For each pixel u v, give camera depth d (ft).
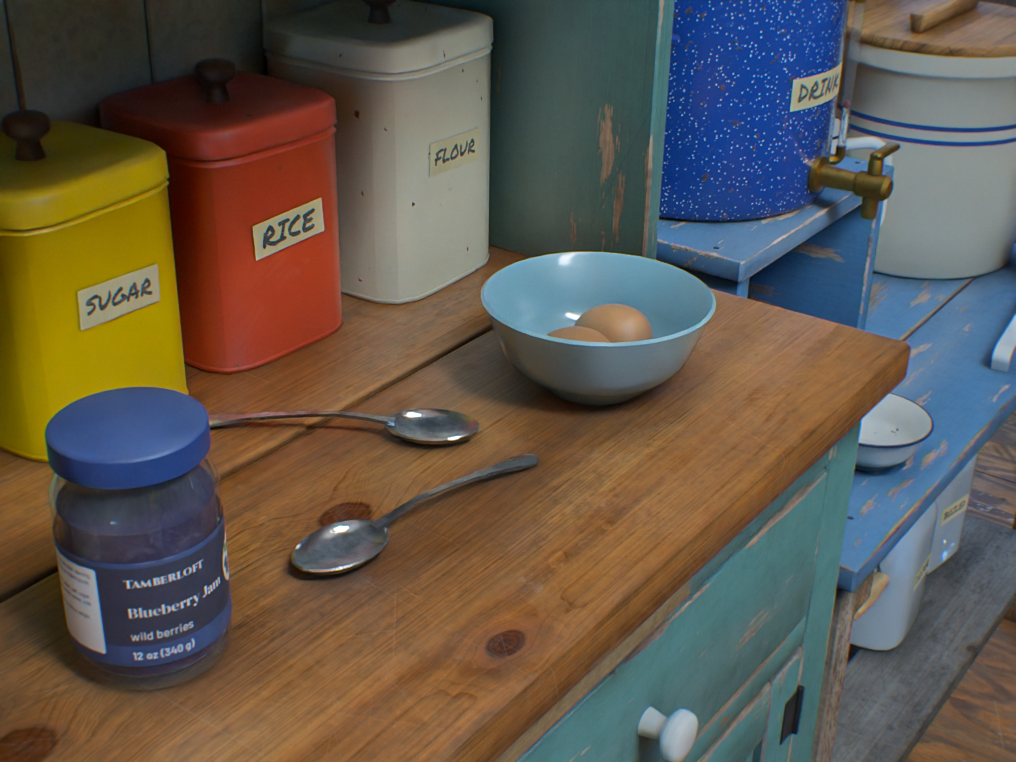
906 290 5.750
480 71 3.418
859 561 3.993
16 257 2.548
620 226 3.515
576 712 2.503
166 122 2.899
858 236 4.755
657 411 2.965
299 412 2.858
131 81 3.203
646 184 3.424
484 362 3.163
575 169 3.534
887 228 5.789
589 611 2.333
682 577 2.542
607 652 2.366
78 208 2.576
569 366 2.830
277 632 2.271
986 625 6.140
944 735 6.280
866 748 5.428
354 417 2.842
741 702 3.245
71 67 3.060
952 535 6.493
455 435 2.846
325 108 3.043
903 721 5.571
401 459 2.771
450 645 2.247
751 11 3.873
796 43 3.962
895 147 4.179
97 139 2.821
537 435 2.865
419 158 3.310
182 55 3.304
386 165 3.285
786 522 3.129
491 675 2.182
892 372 3.220
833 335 3.316
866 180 4.138
